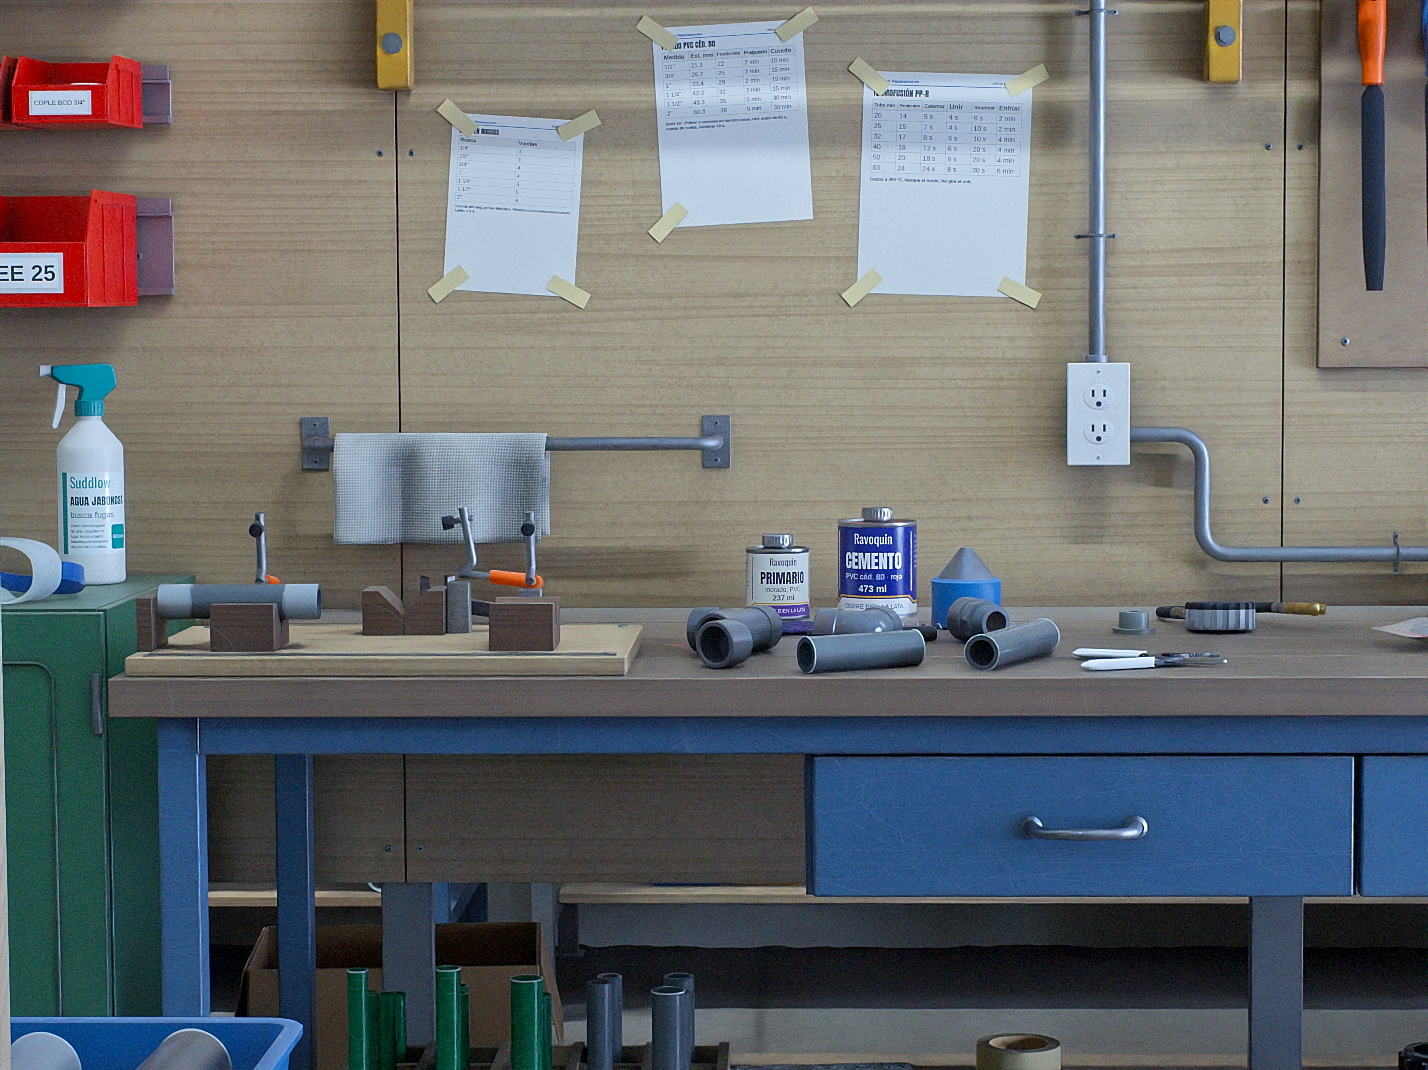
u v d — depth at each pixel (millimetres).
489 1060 3210
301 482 3361
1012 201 3313
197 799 2701
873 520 3220
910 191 3316
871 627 2811
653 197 3326
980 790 2679
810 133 3316
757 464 3343
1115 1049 4886
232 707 2664
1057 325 3322
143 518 3370
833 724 2677
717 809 3372
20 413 3366
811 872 2712
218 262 3347
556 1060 3208
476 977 3607
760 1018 5124
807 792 2707
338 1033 3590
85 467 3201
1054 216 3314
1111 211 3311
